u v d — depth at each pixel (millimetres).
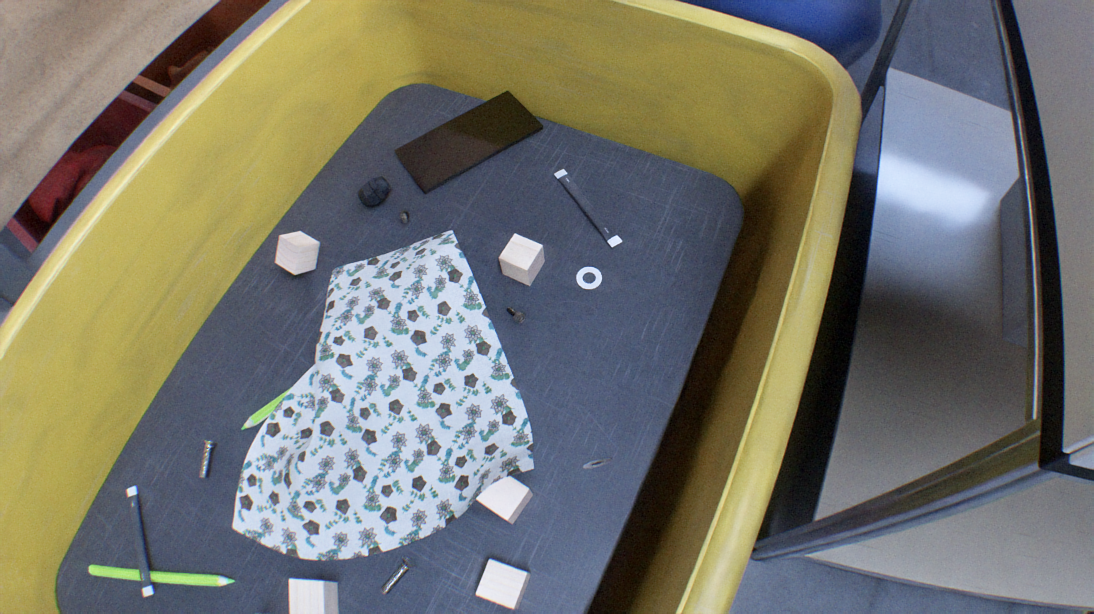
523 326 538
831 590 891
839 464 825
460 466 455
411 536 419
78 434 408
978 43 1851
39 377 362
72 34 391
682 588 286
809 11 570
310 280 558
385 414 473
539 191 629
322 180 633
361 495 433
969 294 1001
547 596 399
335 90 673
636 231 602
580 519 437
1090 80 326
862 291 1008
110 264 429
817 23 569
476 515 436
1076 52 353
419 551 415
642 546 571
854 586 892
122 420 464
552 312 547
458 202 619
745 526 295
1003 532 736
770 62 558
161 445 442
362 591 390
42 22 355
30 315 349
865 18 573
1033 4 449
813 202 433
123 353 458
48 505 368
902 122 1263
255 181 591
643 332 537
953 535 743
